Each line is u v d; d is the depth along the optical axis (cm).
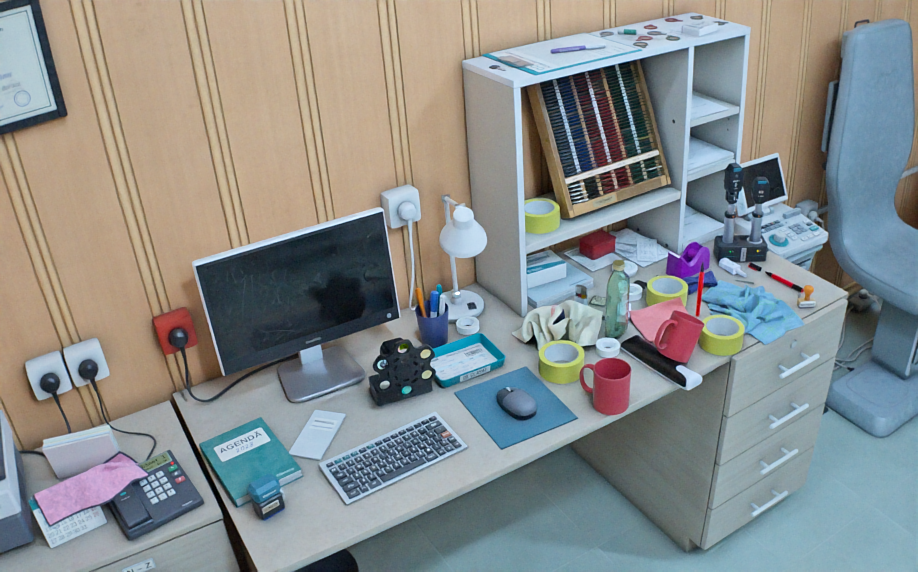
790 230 252.9
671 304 205.3
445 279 223.6
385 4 181.2
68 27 149.9
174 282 184.6
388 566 238.6
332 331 192.8
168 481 164.7
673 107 213.3
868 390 275.0
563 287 217.5
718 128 229.8
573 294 218.2
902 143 270.4
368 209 202.2
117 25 154.6
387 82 190.0
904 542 223.6
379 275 192.8
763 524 237.8
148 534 155.9
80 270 172.1
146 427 184.8
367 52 184.1
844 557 222.6
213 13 163.2
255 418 185.0
